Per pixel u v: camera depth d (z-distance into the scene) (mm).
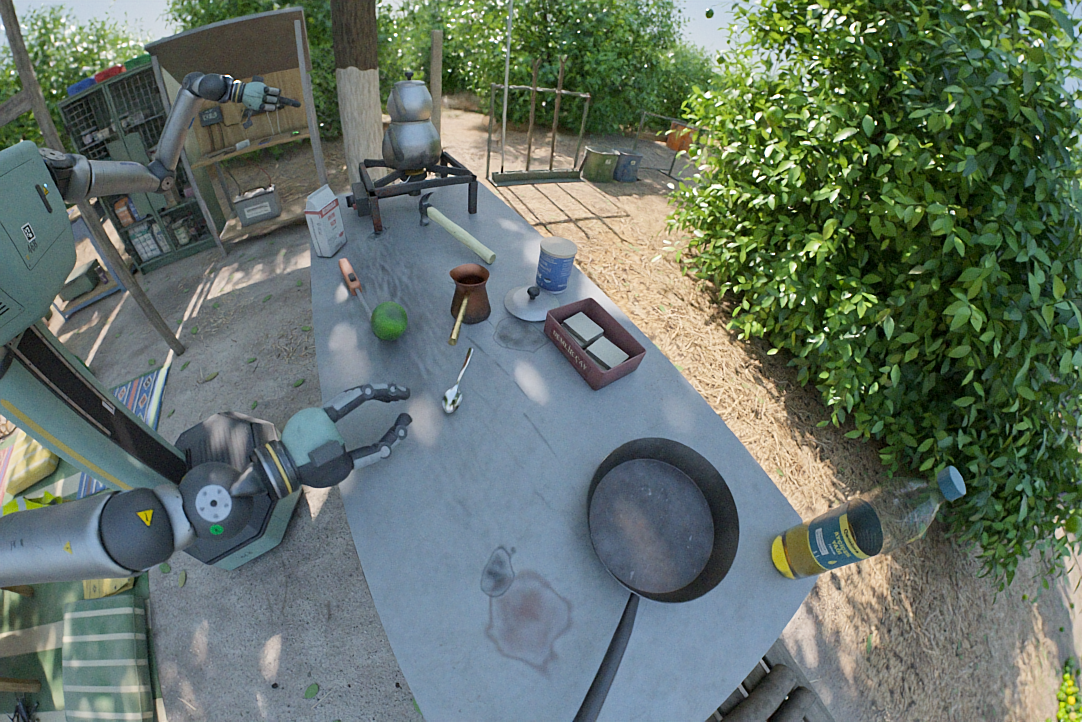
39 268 197
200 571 736
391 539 350
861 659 721
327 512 1000
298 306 1629
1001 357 583
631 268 2273
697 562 366
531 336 601
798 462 1363
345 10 1294
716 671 276
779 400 1626
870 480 1315
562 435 477
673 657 290
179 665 510
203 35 870
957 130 495
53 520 100
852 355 1313
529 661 283
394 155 728
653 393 550
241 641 646
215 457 794
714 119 1793
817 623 854
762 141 1835
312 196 588
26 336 232
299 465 279
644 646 299
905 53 619
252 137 1641
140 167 445
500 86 2441
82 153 849
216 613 670
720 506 402
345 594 840
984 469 726
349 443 421
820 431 1510
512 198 2841
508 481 421
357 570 898
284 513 876
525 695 257
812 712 333
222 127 1458
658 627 314
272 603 757
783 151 1184
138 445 534
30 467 562
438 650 278
